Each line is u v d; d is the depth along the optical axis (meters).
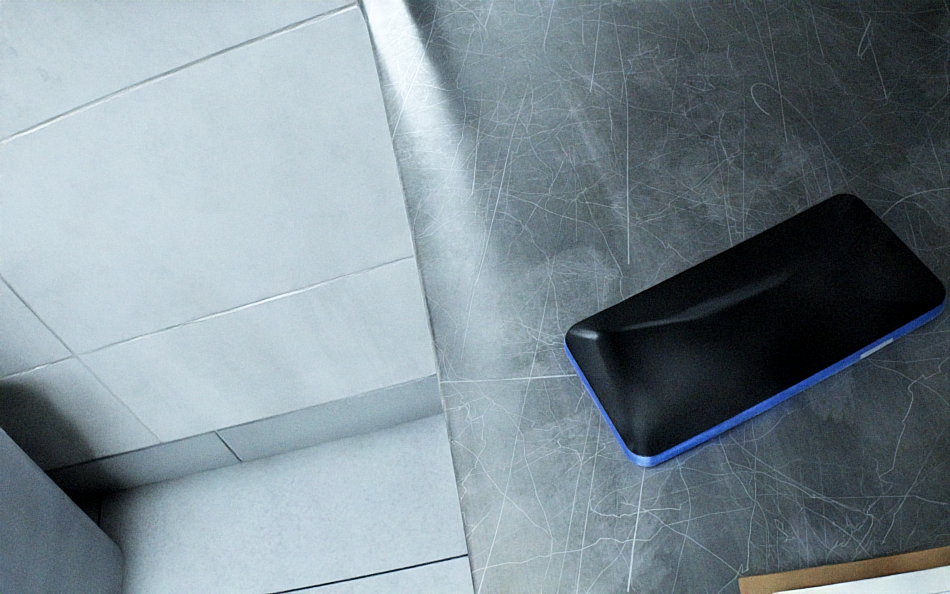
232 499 1.155
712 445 0.308
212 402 1.077
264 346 0.994
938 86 0.357
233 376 1.036
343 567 1.031
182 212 0.831
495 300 0.391
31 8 0.656
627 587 0.290
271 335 0.979
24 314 0.939
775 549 0.274
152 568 1.135
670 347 0.331
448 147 0.465
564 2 0.504
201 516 1.157
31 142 0.759
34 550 0.952
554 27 0.493
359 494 1.085
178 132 0.758
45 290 0.910
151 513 1.192
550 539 0.313
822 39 0.405
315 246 0.873
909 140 0.347
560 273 0.385
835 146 0.363
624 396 0.326
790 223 0.340
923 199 0.327
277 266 0.893
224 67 0.708
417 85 0.508
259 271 0.898
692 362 0.323
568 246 0.393
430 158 0.465
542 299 0.381
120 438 1.136
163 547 1.149
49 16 0.662
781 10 0.429
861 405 0.290
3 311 0.934
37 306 0.929
